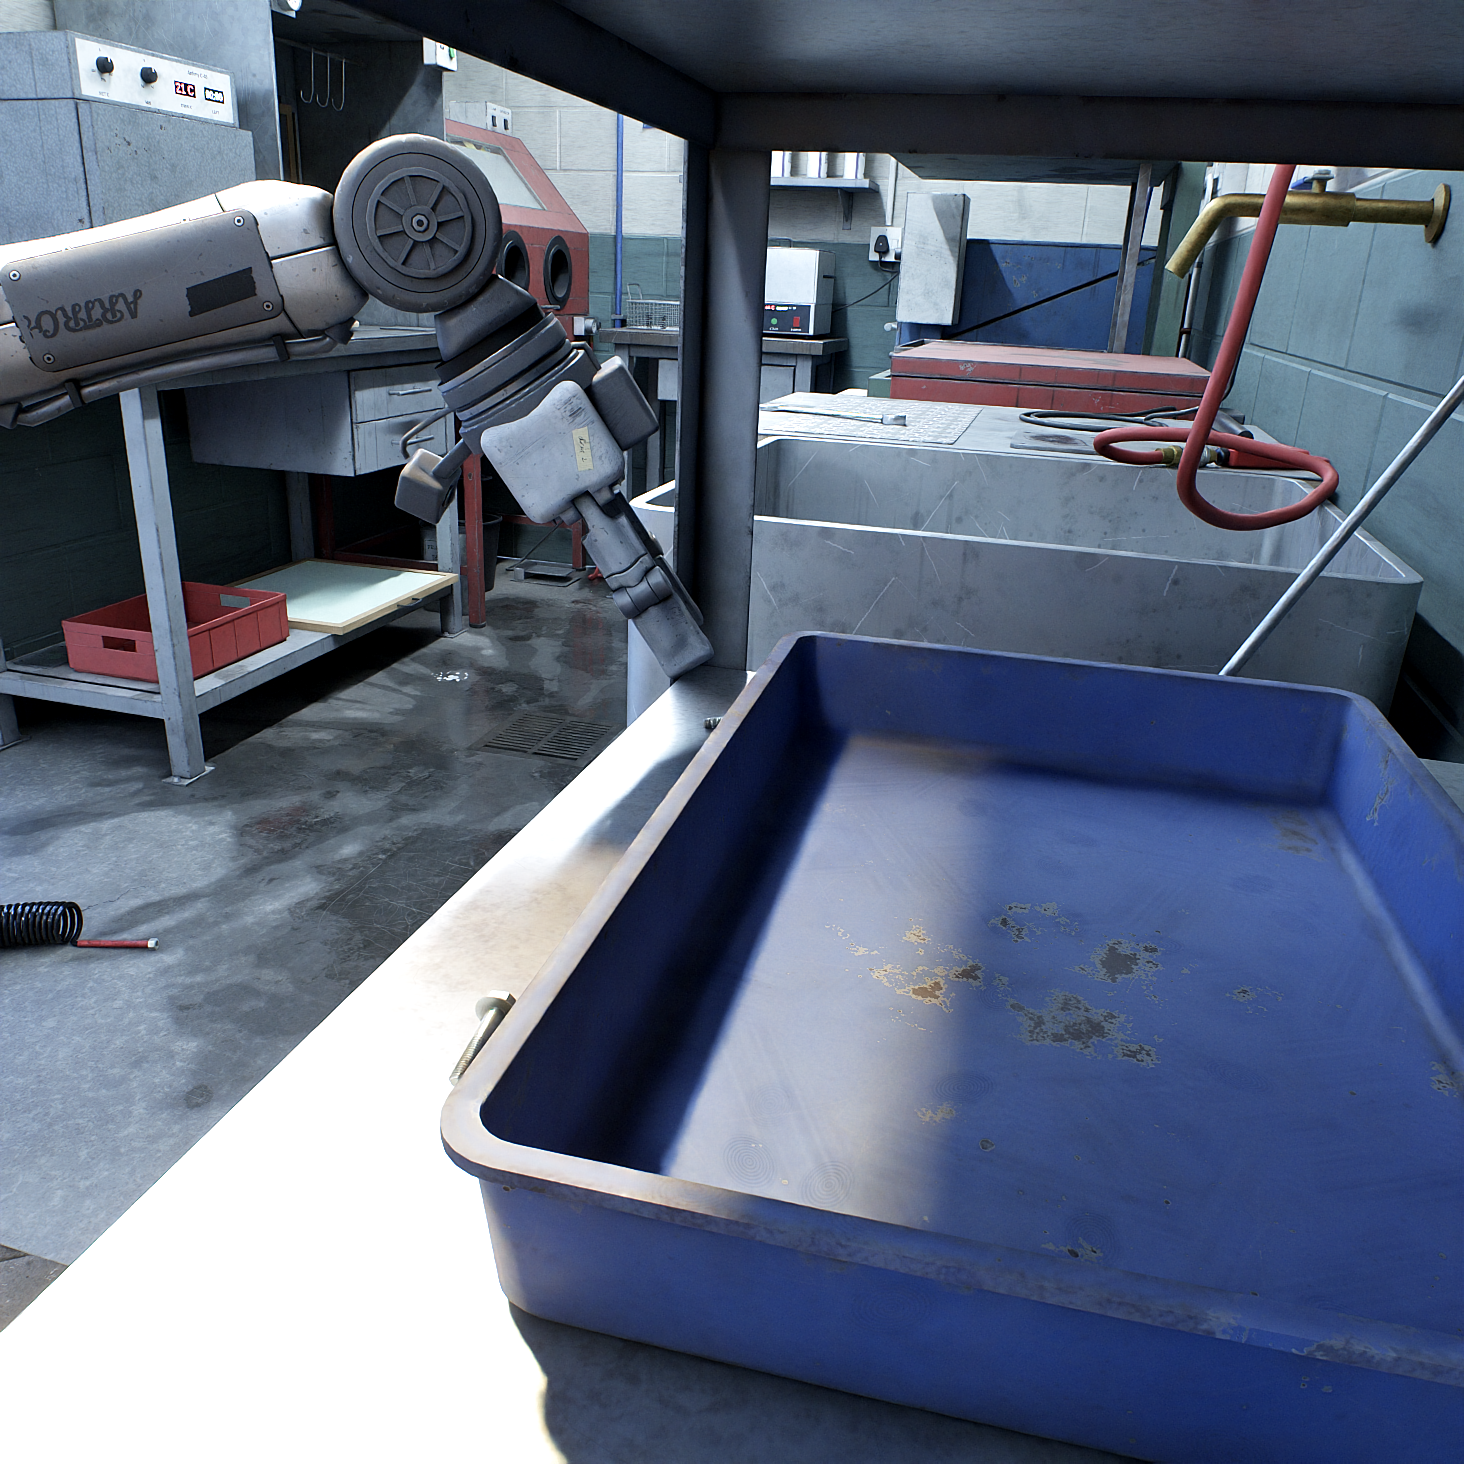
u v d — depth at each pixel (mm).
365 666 3300
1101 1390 229
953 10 405
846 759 585
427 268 479
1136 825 526
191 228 462
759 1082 347
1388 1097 351
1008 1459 239
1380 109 532
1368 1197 310
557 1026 295
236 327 481
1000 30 432
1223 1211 304
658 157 3942
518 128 4034
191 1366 251
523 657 3436
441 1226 292
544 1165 237
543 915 436
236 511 3423
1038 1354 229
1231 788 570
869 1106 338
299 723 2874
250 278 471
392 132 3187
